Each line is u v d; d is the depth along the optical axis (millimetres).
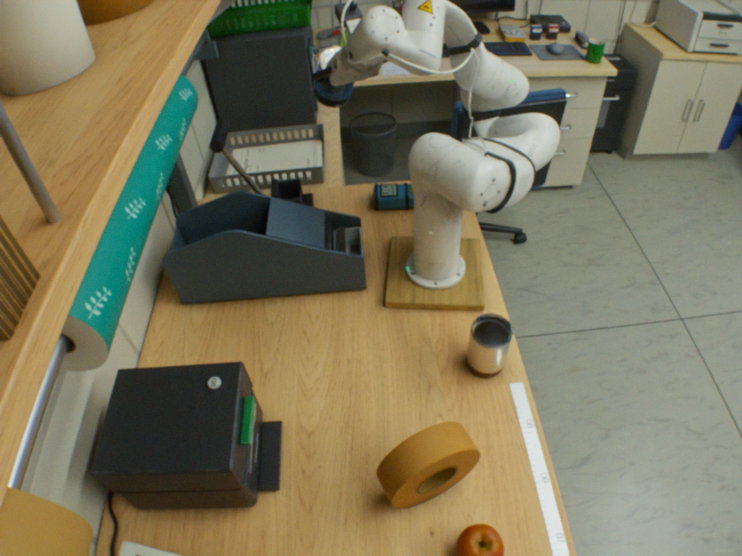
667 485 1594
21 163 233
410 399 897
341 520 754
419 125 3118
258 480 791
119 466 659
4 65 373
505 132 1065
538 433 836
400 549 719
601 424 1780
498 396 891
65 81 403
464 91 1048
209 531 746
